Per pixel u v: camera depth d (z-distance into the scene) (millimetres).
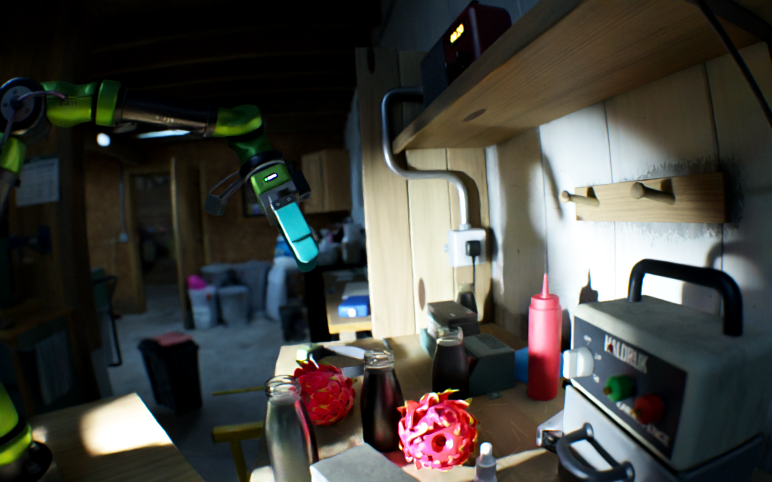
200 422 2000
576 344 336
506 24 536
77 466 392
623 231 516
